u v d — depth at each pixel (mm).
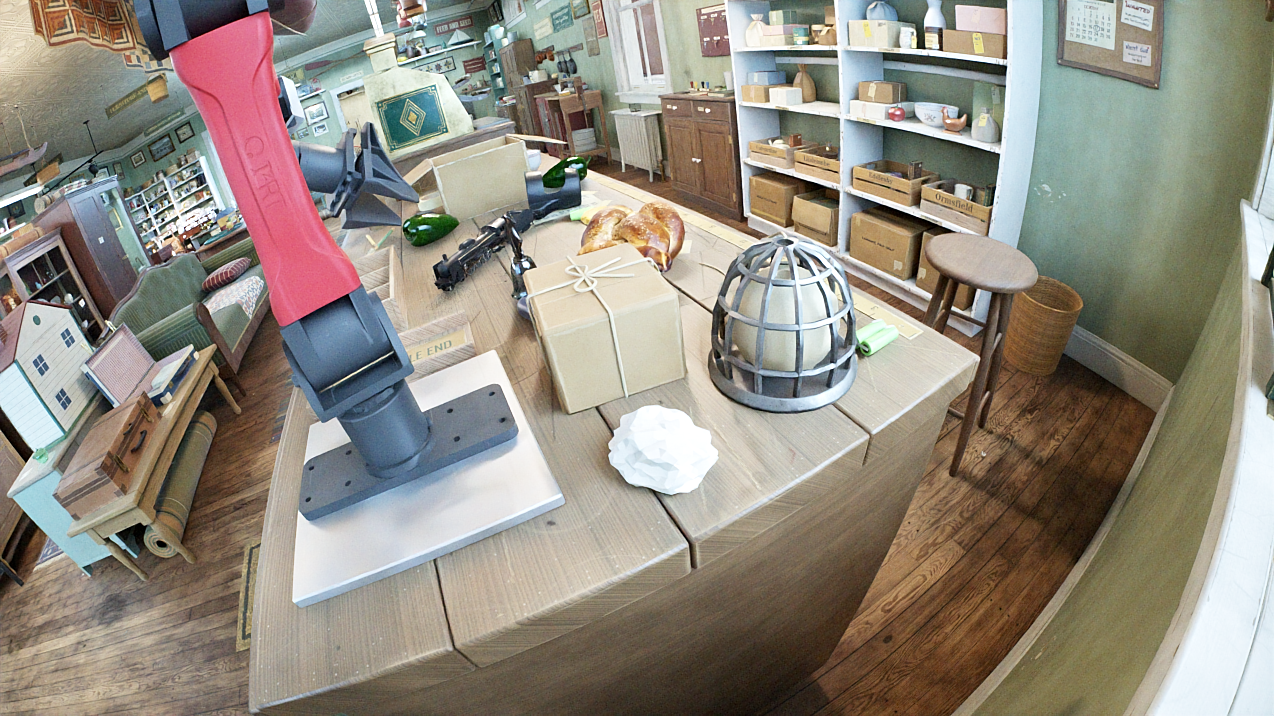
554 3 5013
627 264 417
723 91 2764
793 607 472
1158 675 97
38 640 885
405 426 332
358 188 477
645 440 310
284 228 243
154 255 5965
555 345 357
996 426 1347
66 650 896
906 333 410
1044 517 1027
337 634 249
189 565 1342
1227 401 322
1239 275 509
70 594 1146
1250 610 78
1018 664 633
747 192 2891
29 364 1013
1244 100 470
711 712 617
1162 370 1091
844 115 1897
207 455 1939
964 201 1537
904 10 1588
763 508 300
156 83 2452
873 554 517
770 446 334
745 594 382
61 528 1109
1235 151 576
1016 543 1000
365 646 242
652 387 407
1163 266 996
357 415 310
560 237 755
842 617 636
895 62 1778
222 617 1154
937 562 1041
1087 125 1099
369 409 312
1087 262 1318
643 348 382
